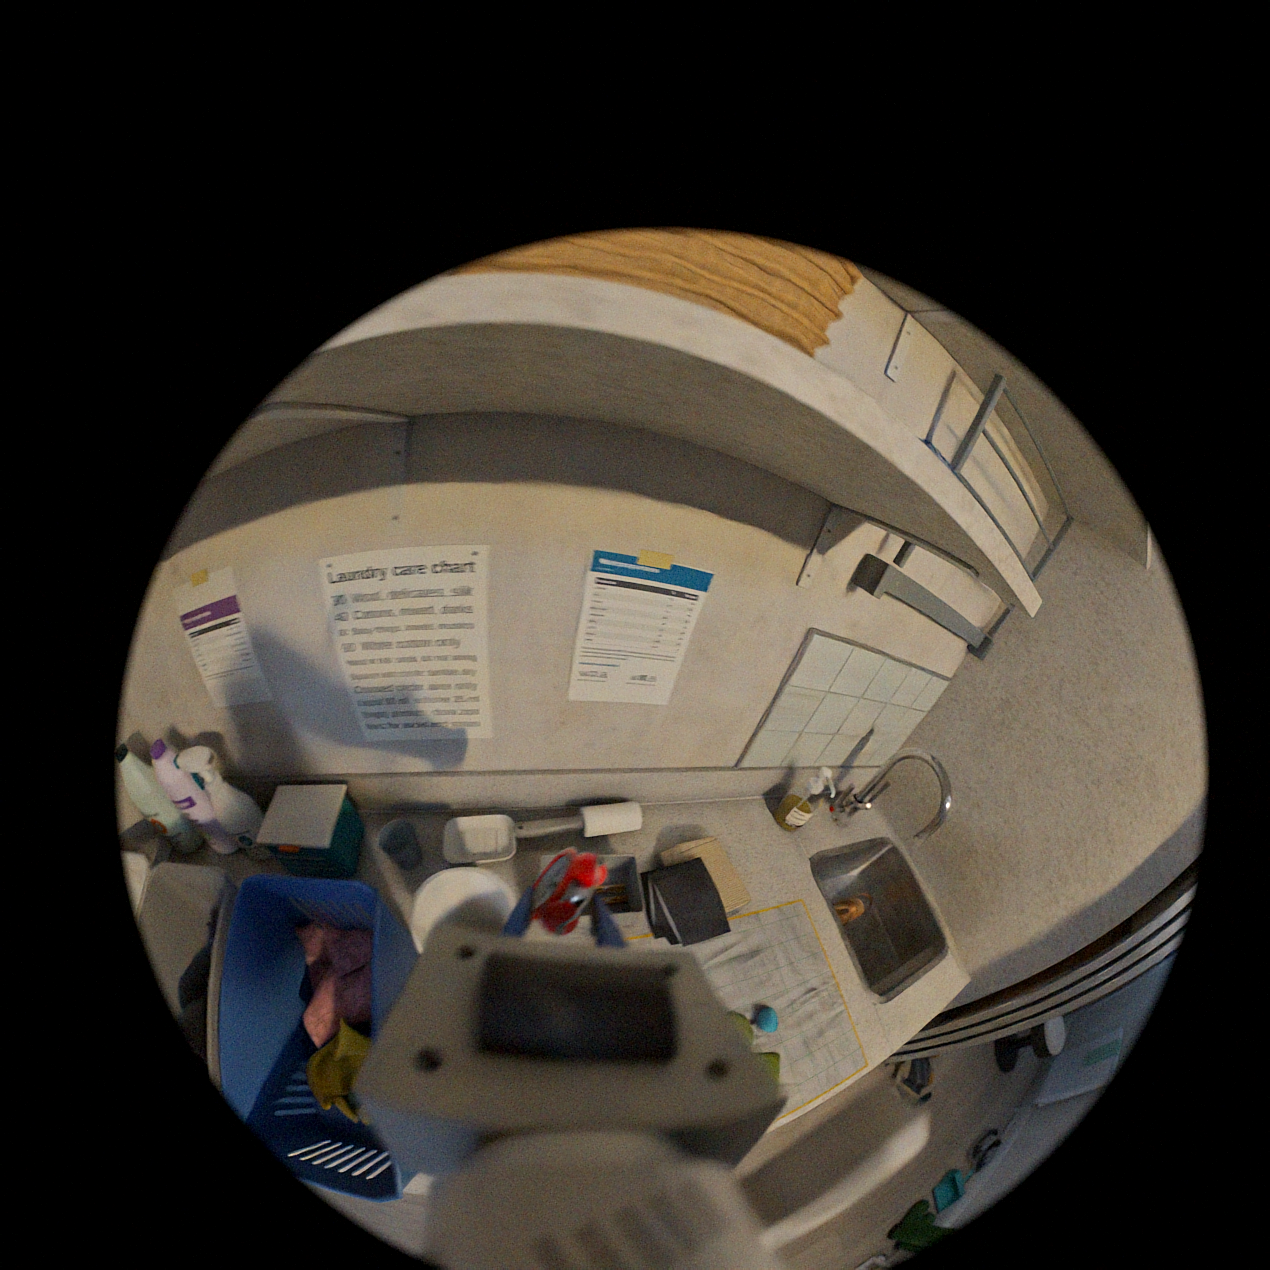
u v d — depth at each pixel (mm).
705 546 359
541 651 414
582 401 150
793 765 744
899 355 150
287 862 342
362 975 299
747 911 584
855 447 100
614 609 394
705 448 266
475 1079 56
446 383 89
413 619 320
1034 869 456
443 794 530
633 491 293
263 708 300
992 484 287
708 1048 85
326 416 72
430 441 188
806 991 496
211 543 113
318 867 372
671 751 621
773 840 712
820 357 176
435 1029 66
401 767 479
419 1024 66
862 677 582
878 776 690
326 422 93
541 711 484
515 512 278
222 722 269
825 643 502
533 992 78
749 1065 79
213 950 137
